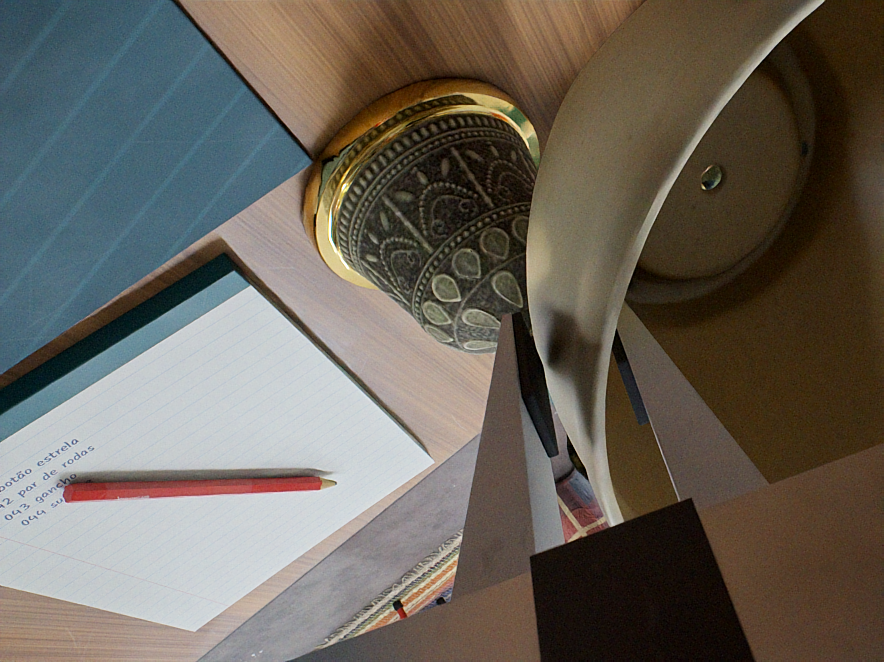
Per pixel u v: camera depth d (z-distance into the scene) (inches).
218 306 11.67
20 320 10.19
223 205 10.81
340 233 11.77
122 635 16.57
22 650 14.95
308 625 91.53
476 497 4.60
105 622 15.90
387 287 11.82
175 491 13.52
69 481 12.31
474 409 18.85
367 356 15.09
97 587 14.48
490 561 4.11
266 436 14.42
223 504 15.03
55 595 13.94
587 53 13.11
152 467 13.20
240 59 9.70
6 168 8.83
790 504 2.61
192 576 16.03
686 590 2.39
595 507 103.34
